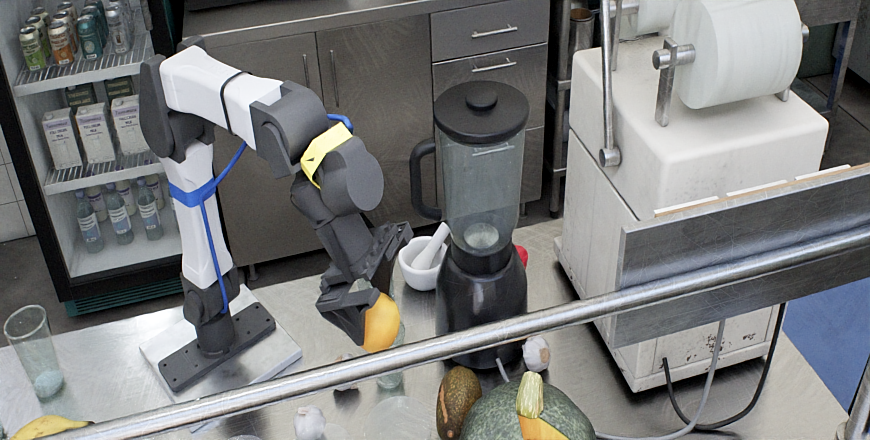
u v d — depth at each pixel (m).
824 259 0.879
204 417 0.705
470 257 1.144
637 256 0.791
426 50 2.524
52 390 1.227
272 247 2.722
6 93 2.218
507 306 1.165
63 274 2.553
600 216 1.175
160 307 2.745
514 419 0.960
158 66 0.943
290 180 2.614
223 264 1.153
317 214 0.876
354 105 2.546
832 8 2.904
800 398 1.150
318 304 0.926
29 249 3.041
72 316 2.728
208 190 1.047
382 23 2.437
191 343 1.259
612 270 1.160
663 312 0.844
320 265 2.886
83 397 1.214
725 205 0.797
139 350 1.289
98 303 2.682
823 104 3.225
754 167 0.998
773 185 0.872
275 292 1.387
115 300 2.695
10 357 1.287
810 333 1.599
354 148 0.823
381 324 0.966
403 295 1.365
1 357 1.288
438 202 2.830
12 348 1.304
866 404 1.024
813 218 0.840
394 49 2.490
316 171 0.839
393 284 1.389
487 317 1.160
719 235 0.810
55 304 2.781
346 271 0.892
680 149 0.962
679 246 0.801
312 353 1.266
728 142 0.972
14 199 3.015
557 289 1.360
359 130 2.595
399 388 1.200
